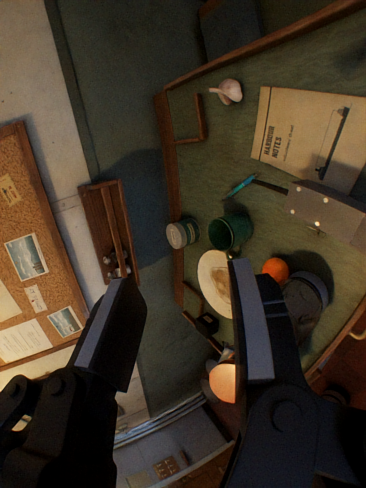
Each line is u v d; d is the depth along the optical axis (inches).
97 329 2.20
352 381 20.26
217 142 13.85
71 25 9.94
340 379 23.25
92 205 22.52
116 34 11.67
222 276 21.43
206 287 25.08
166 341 44.60
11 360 30.20
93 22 10.21
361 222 4.08
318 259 9.47
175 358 51.43
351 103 3.38
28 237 21.67
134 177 22.86
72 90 14.73
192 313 32.20
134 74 15.34
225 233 17.36
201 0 9.46
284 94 6.15
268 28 6.71
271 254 13.80
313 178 7.59
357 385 19.02
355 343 19.96
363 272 6.24
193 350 53.39
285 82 5.65
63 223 22.89
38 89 13.62
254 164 11.65
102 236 25.11
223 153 13.95
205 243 22.46
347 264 7.27
